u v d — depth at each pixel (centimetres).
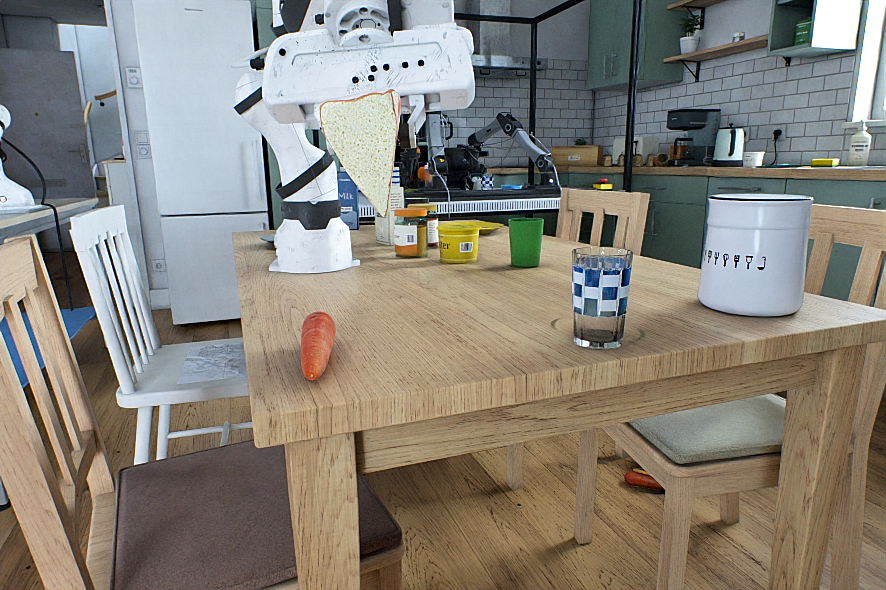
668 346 67.5
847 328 75.0
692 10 370.0
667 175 324.3
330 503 58.1
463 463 189.3
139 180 377.2
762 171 264.8
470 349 67.4
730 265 79.1
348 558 60.3
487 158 456.9
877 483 174.2
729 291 79.7
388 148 47.6
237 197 339.7
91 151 859.6
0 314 67.9
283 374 60.3
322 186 113.5
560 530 154.4
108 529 87.8
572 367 61.3
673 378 73.4
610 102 459.1
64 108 636.7
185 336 333.6
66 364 91.1
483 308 86.0
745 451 105.0
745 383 78.1
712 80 362.8
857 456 111.2
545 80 459.7
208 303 346.8
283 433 51.7
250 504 89.1
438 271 115.3
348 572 60.7
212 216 337.3
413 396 55.4
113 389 256.2
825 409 81.9
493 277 108.6
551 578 136.8
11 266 76.4
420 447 62.9
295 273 115.4
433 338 71.8
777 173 257.7
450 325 77.4
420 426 62.3
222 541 80.7
